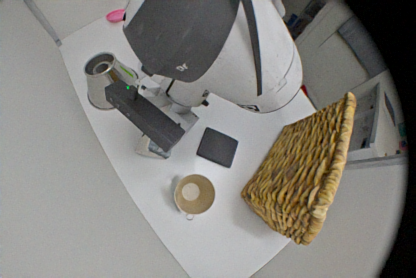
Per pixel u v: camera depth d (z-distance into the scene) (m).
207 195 0.339
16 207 0.071
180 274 0.297
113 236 0.179
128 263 0.164
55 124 0.194
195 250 0.354
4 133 0.085
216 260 0.349
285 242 0.351
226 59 0.062
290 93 0.093
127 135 0.395
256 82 0.079
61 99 0.265
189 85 0.171
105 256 0.135
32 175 0.104
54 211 0.109
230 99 0.114
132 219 0.284
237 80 0.079
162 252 0.305
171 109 0.216
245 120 0.402
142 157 0.387
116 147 0.391
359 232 0.159
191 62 0.063
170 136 0.155
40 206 0.096
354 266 0.117
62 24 0.397
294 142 0.283
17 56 0.132
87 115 0.405
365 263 0.097
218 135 0.377
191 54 0.057
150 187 0.377
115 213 0.232
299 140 0.266
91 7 0.402
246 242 0.355
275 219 0.253
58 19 0.362
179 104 0.208
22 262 0.052
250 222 0.363
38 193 0.101
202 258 0.351
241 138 0.394
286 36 0.054
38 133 0.140
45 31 0.341
